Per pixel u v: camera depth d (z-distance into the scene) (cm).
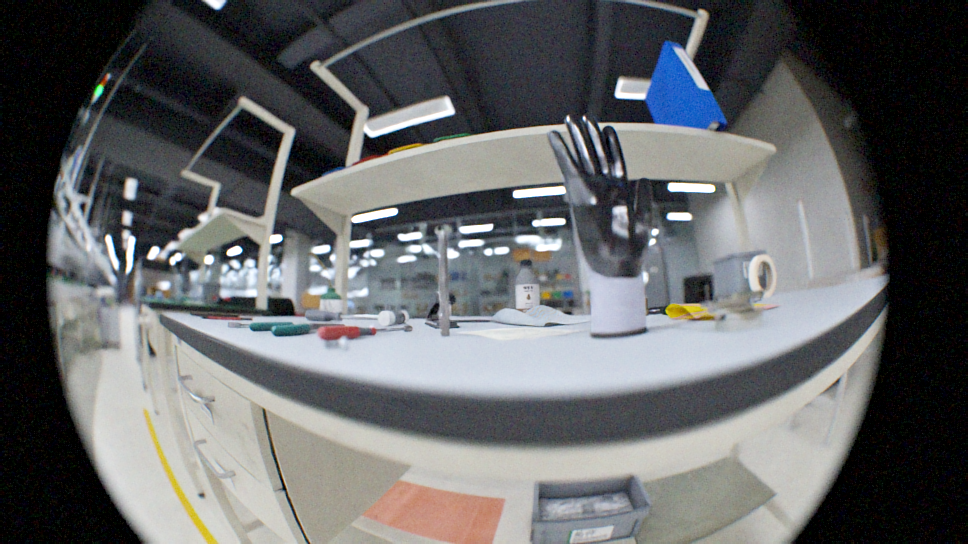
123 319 269.6
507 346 21.8
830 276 37.6
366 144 537.0
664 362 10.4
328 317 57.3
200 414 25.2
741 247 56.1
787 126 133.2
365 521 47.9
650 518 37.0
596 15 235.9
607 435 8.2
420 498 62.8
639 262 22.3
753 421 7.4
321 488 24.6
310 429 15.8
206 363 22.9
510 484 92.2
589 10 249.6
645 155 54.7
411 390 10.9
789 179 170.9
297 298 869.2
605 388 8.9
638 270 22.2
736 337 11.2
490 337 28.4
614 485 51.4
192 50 120.4
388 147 650.0
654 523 34.3
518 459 11.7
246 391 18.9
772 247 248.9
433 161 63.6
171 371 142.9
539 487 56.9
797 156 133.9
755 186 274.2
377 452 14.0
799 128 105.0
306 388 12.5
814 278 45.9
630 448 10.1
